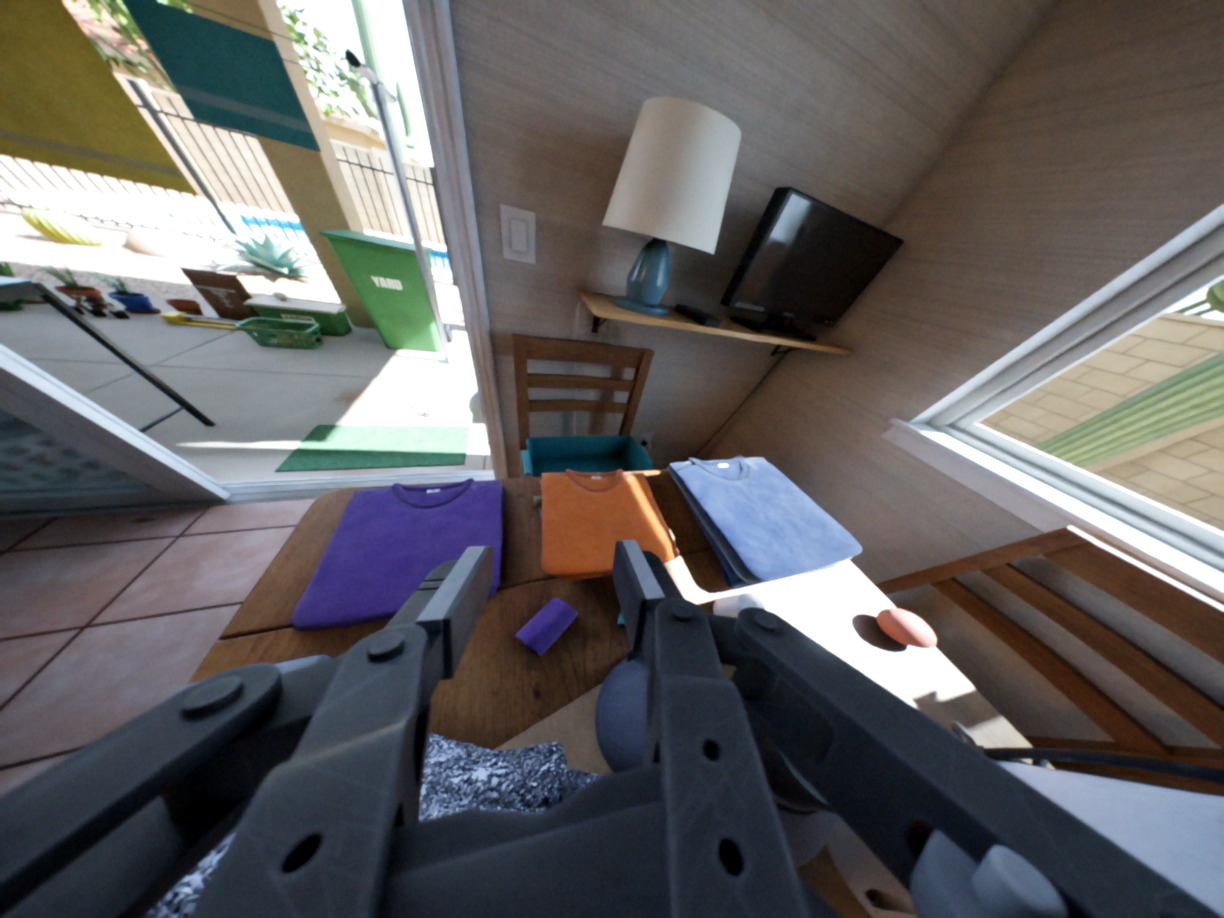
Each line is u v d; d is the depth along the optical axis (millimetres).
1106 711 489
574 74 479
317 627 306
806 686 52
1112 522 544
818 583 516
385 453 1400
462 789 194
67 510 926
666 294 822
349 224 2028
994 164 631
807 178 680
